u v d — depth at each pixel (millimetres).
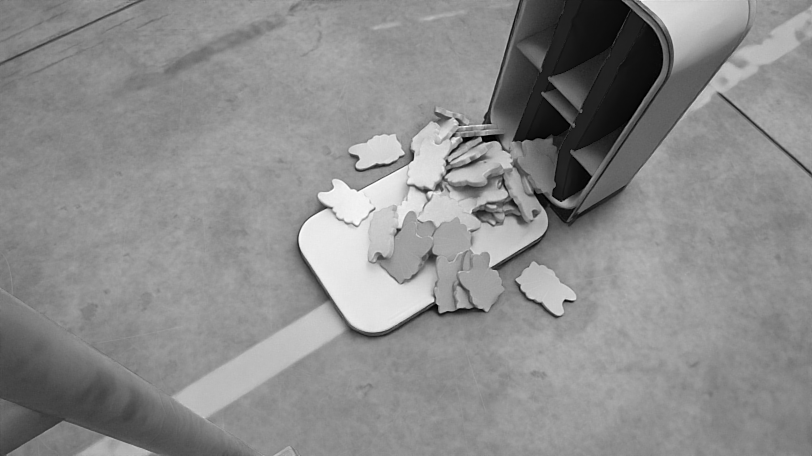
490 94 928
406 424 724
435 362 755
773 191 856
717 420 723
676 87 579
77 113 918
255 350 761
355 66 952
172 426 245
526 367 752
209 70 951
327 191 857
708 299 788
